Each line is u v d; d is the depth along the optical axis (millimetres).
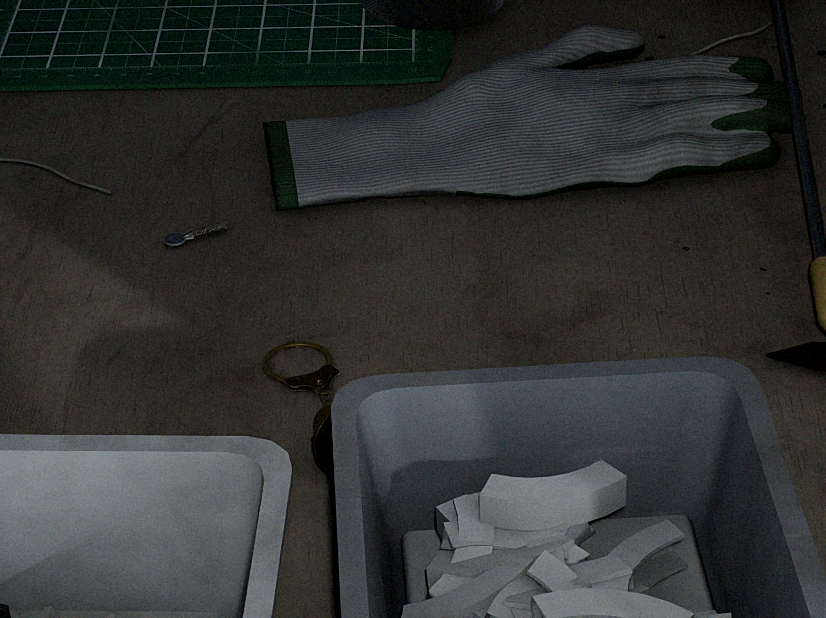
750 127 896
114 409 764
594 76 925
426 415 677
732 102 895
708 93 914
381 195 877
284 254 849
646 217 866
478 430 681
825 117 932
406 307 815
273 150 902
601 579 632
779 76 965
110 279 836
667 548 664
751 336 794
